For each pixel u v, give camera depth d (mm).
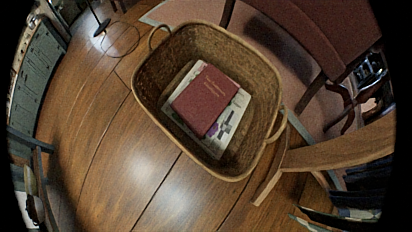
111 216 349
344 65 145
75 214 304
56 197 285
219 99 425
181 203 389
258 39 603
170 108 441
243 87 498
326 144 159
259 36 613
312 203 350
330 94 527
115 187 391
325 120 467
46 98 573
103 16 854
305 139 440
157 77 425
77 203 331
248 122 466
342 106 506
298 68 560
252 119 473
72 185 357
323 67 239
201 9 685
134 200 383
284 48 601
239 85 469
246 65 405
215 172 235
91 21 904
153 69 382
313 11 150
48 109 513
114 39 645
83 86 541
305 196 368
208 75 453
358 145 55
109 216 348
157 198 391
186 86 439
